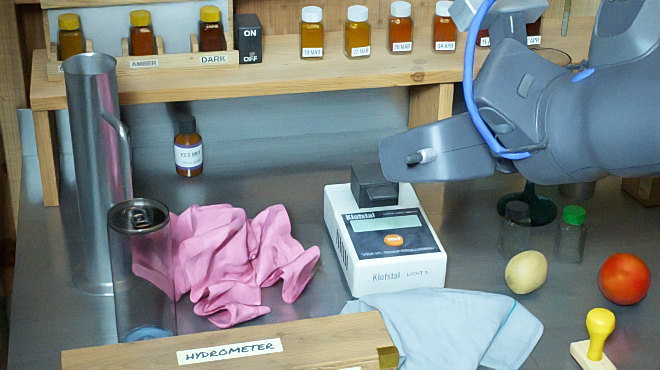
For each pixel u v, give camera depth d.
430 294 1.147
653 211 1.395
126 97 1.311
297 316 1.193
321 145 1.527
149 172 1.453
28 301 1.206
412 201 1.296
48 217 1.353
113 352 1.057
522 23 0.936
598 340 1.099
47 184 1.358
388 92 1.545
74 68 1.140
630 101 0.799
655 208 1.401
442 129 0.902
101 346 1.064
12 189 1.510
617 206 1.404
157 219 1.070
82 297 1.215
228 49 1.357
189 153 1.424
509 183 1.448
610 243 1.330
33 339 1.150
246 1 1.535
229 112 1.511
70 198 1.393
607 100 0.816
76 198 1.393
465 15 0.910
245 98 1.505
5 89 1.436
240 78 1.344
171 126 1.504
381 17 1.588
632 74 0.811
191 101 1.491
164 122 1.499
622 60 0.829
